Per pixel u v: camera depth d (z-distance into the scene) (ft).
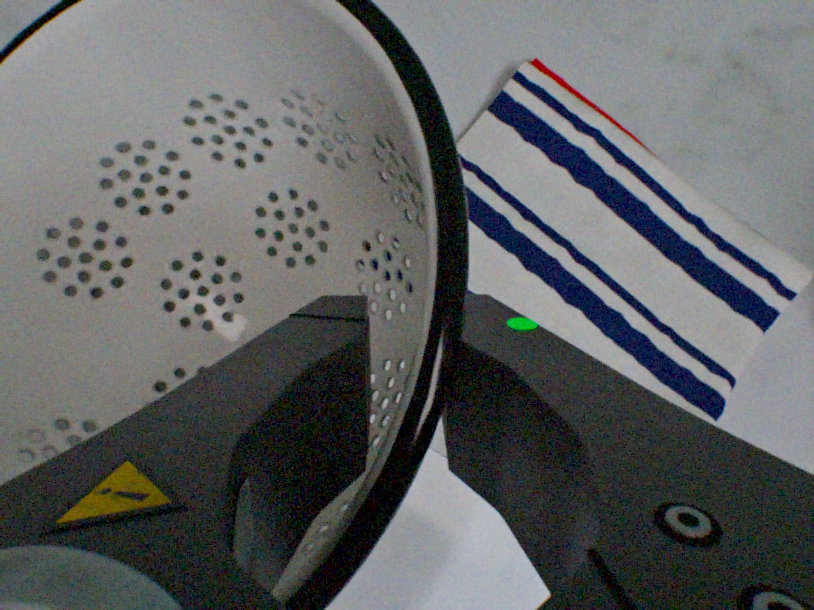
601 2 0.848
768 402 0.803
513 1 0.838
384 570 0.743
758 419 0.800
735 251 0.767
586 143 0.770
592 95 0.832
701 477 0.184
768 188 0.837
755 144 0.843
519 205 0.778
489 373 0.275
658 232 0.783
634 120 0.833
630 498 0.175
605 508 0.171
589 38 0.841
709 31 0.856
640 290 0.778
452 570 0.749
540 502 0.244
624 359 0.766
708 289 0.776
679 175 0.829
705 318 0.771
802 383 0.810
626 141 0.764
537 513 0.248
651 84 0.841
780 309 0.752
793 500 0.173
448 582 0.747
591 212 0.783
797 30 0.867
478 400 0.287
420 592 0.743
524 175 0.782
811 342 0.817
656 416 0.219
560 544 0.230
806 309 0.822
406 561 0.746
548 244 0.775
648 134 0.832
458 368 0.297
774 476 0.184
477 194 0.775
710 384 0.745
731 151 0.839
